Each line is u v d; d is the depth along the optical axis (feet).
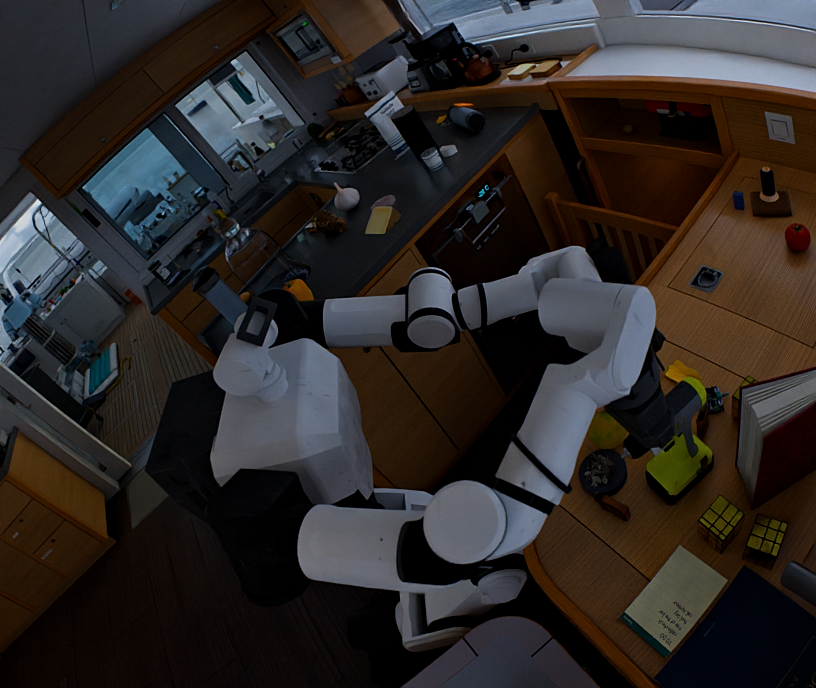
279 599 1.993
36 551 9.673
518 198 5.338
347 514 1.765
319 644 5.944
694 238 3.123
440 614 4.102
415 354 5.407
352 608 6.038
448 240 5.089
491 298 2.581
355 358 5.069
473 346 5.775
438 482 6.497
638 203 5.819
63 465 10.982
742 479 2.017
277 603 2.000
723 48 3.135
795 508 1.709
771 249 2.567
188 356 14.464
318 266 5.572
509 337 5.968
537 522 1.455
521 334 6.057
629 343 1.379
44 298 24.495
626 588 2.138
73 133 7.454
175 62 7.560
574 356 6.377
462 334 5.632
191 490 2.536
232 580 7.618
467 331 5.654
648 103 4.114
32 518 9.346
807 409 1.407
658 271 3.200
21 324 18.454
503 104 5.561
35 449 10.381
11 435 9.834
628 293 1.394
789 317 2.246
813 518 1.604
